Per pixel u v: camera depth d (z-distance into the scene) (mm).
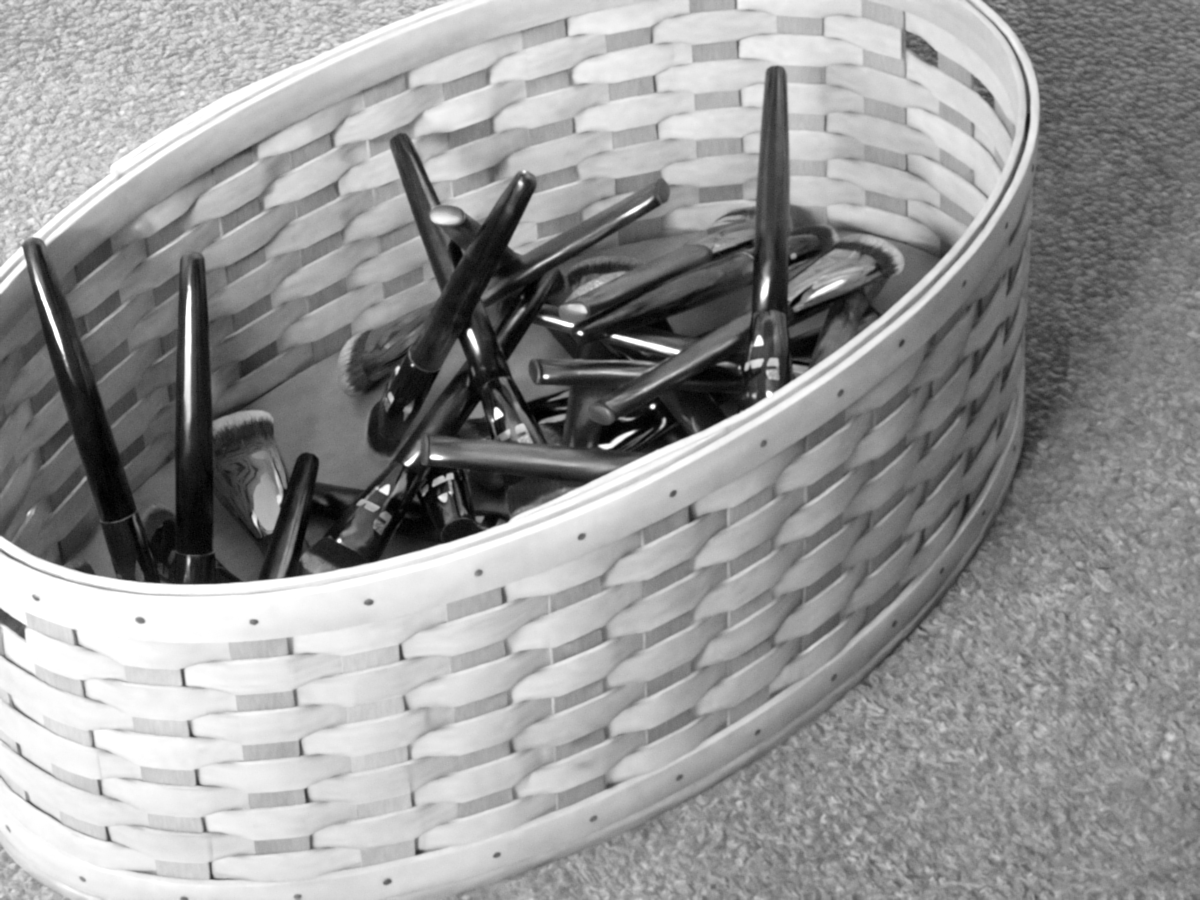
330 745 1005
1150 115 1315
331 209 1200
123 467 1112
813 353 1114
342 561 1118
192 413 1085
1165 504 1140
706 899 1041
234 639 968
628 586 997
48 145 1417
